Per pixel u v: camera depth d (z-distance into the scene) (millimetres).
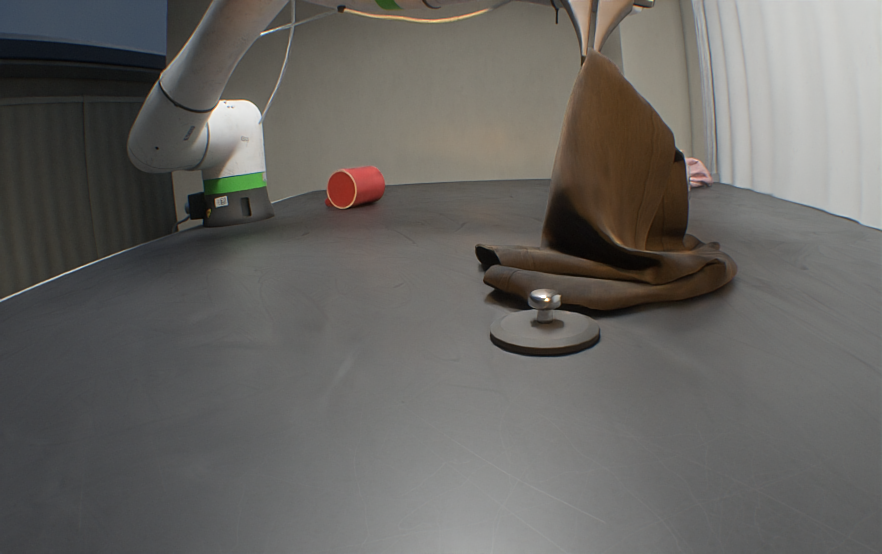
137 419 224
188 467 187
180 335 347
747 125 1172
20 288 2750
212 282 501
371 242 648
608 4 388
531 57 2248
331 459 195
